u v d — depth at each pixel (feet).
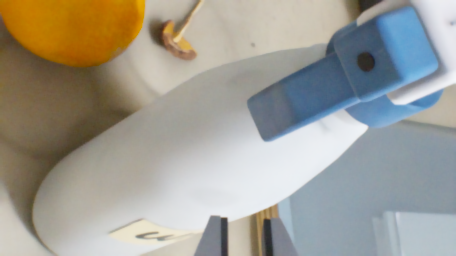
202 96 0.918
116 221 1.026
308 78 0.720
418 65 0.607
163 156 0.919
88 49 1.182
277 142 0.864
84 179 1.050
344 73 0.701
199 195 0.925
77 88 1.291
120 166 0.979
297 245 1.378
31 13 1.144
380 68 0.608
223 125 0.877
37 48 1.179
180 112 0.925
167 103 0.958
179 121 0.917
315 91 0.719
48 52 1.184
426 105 0.815
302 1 1.645
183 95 0.949
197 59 1.447
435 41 0.626
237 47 1.510
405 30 0.610
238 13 1.535
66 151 1.249
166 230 1.019
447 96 1.829
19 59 1.247
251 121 0.863
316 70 0.714
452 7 0.639
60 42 1.162
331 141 0.880
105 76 1.327
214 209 0.950
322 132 0.866
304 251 1.382
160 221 0.993
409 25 0.615
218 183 0.908
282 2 1.612
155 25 1.415
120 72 1.346
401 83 0.602
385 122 0.838
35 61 1.262
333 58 0.704
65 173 1.117
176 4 1.455
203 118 0.895
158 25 1.419
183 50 1.394
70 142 1.257
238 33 1.521
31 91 1.243
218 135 0.879
